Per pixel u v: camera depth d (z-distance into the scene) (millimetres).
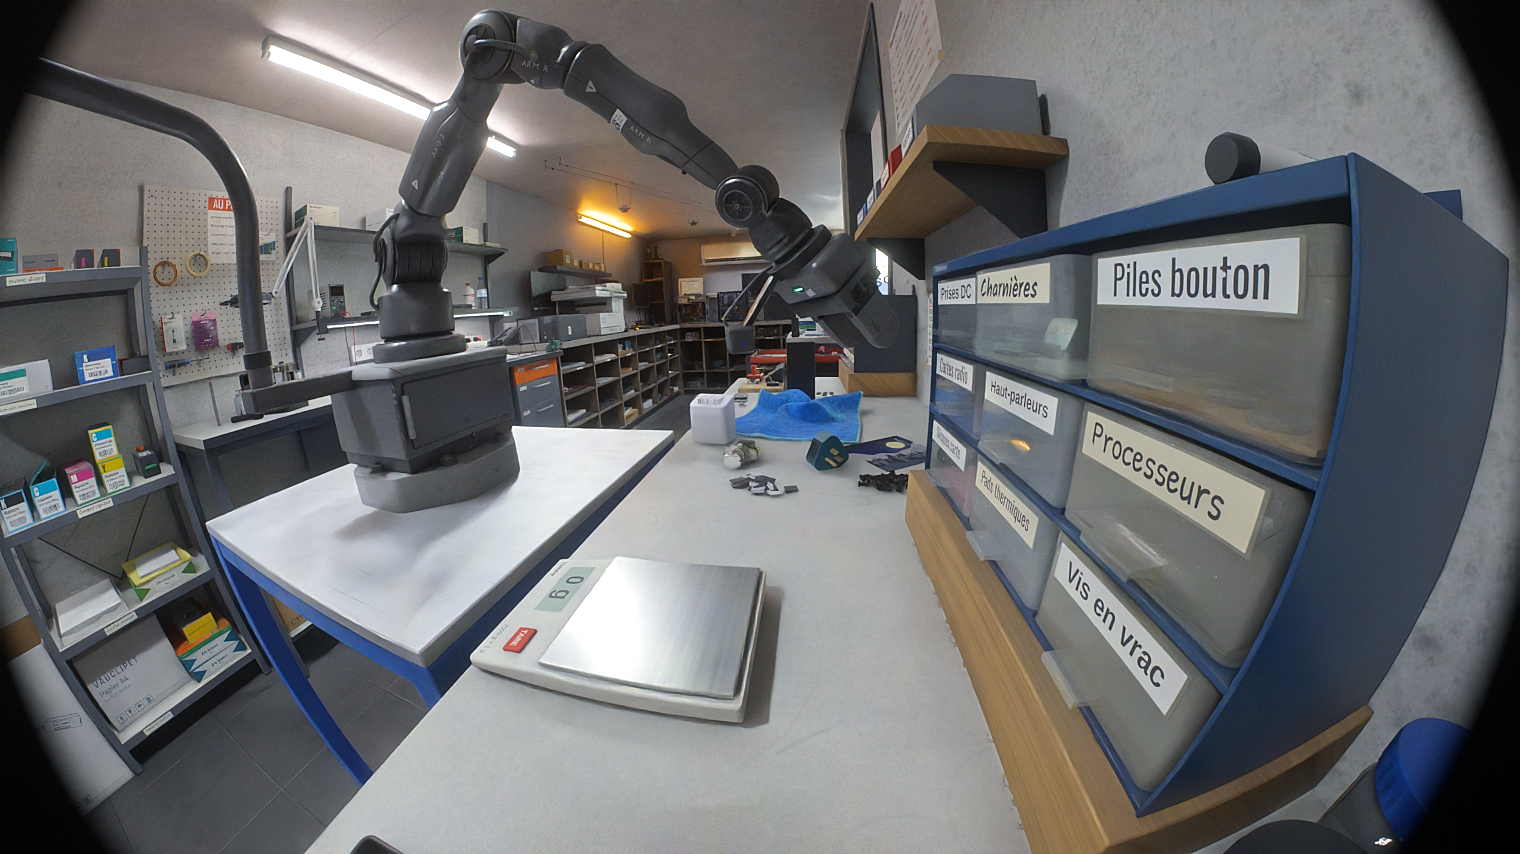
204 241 791
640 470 591
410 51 983
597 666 196
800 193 3648
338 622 226
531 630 225
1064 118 297
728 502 454
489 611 280
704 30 1242
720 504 450
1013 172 355
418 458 405
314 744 633
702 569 292
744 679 196
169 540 668
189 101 580
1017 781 123
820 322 429
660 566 295
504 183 2628
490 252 2474
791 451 613
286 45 657
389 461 399
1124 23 184
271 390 275
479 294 2290
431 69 1131
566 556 396
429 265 439
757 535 383
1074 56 255
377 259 400
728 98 1812
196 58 470
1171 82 164
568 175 2702
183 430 711
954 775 141
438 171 348
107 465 397
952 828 116
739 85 1685
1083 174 289
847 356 1233
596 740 170
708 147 326
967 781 137
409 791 118
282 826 381
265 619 340
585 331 3099
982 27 406
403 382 382
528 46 274
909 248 833
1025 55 332
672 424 4128
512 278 2887
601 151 2350
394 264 405
